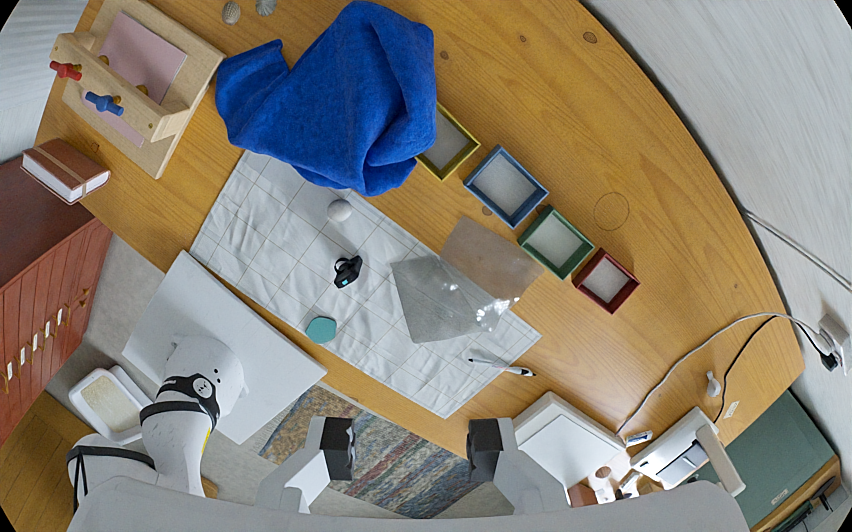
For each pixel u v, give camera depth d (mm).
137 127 464
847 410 684
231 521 89
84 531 70
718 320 757
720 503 90
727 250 683
